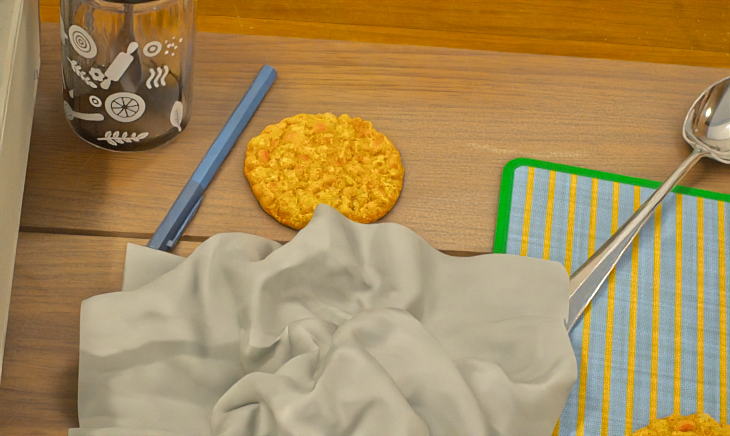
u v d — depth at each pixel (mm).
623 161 837
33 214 770
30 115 788
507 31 2316
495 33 2310
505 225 792
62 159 796
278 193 783
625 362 742
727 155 843
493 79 868
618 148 843
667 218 807
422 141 831
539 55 885
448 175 816
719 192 829
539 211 801
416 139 831
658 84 880
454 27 2309
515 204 802
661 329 758
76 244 760
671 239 798
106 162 798
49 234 762
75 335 724
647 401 728
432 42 2283
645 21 2366
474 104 853
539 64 880
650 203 795
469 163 824
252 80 848
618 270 780
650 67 889
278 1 2307
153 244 754
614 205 809
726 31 2372
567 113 856
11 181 712
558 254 783
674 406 728
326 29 2277
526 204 803
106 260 756
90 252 758
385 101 848
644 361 744
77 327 727
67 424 692
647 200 797
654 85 879
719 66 2316
